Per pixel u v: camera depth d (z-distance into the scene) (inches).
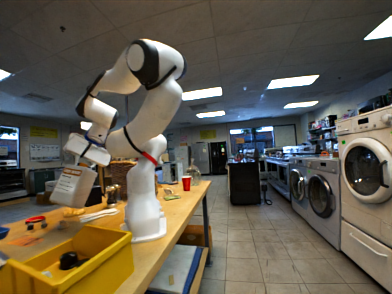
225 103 208.82
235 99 194.72
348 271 43.86
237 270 53.35
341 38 83.13
